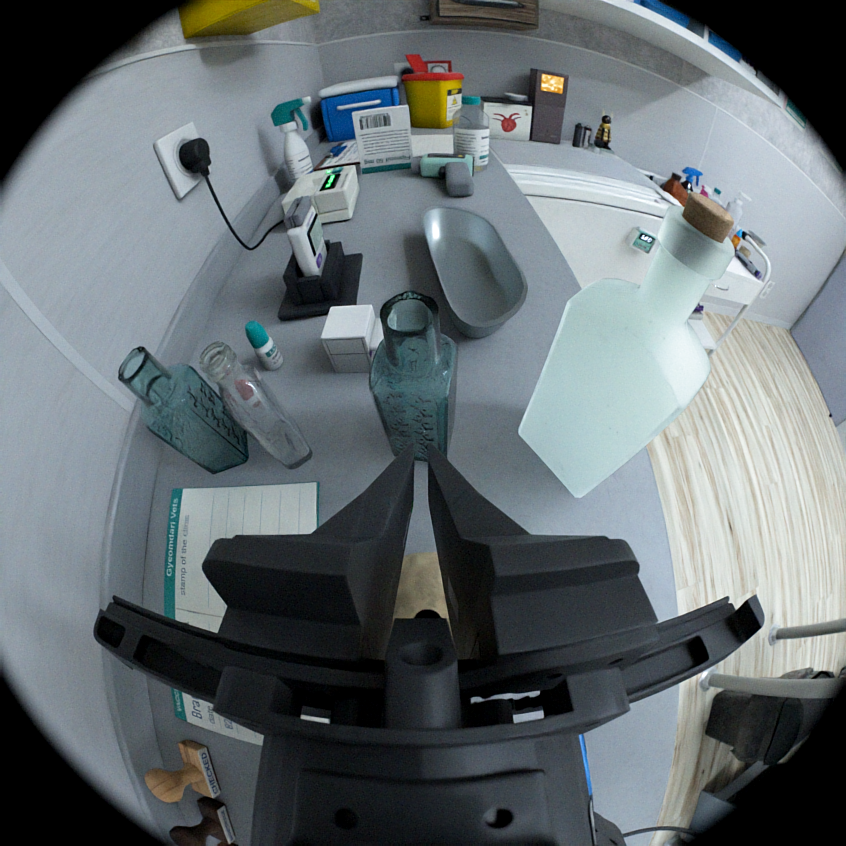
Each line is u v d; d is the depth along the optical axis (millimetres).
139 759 86
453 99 578
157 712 135
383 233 367
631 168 687
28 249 74
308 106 547
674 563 946
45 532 107
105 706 96
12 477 84
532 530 205
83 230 124
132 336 212
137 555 190
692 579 905
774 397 1231
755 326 1496
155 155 174
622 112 655
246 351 289
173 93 147
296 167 424
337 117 573
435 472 102
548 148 712
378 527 75
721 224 58
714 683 630
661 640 53
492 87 664
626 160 843
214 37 139
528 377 258
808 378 1285
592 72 536
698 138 628
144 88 102
